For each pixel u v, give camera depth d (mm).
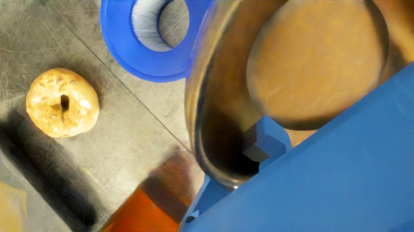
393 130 65
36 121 357
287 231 72
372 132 69
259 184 93
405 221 52
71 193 404
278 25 139
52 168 401
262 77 149
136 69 263
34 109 355
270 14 135
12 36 369
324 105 162
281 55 146
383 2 139
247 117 153
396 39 148
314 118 164
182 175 365
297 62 148
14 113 394
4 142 387
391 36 148
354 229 58
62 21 353
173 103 347
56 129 354
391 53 153
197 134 102
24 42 368
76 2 344
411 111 64
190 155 358
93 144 380
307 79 153
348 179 67
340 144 75
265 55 145
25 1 356
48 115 355
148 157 369
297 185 79
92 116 351
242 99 150
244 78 147
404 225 52
